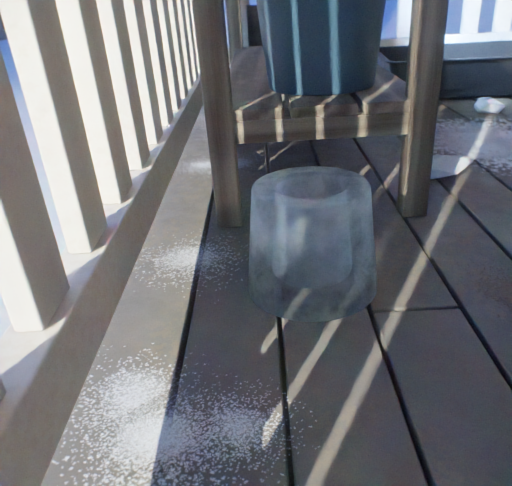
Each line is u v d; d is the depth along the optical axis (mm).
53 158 453
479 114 1585
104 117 566
